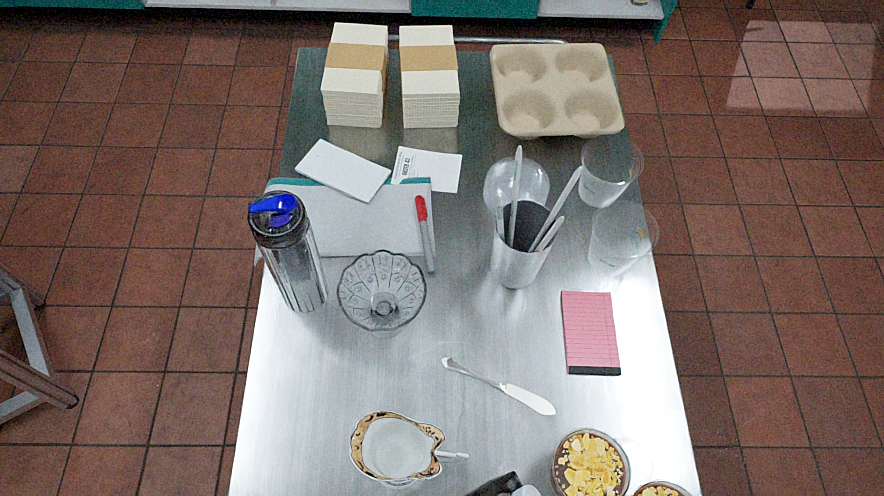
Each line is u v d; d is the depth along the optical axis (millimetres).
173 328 1809
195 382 1729
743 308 1901
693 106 2323
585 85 1058
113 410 1683
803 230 2055
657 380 846
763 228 2053
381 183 986
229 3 2352
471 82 1118
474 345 863
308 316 877
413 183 995
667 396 835
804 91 2380
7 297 1711
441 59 1025
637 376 848
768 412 1740
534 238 900
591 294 902
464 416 812
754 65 2444
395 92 1099
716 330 1861
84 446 1635
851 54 2496
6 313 1814
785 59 2467
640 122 2273
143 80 2297
